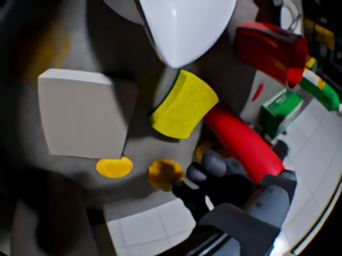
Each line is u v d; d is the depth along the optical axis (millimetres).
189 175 96
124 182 295
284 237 157
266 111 254
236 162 80
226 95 208
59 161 185
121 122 144
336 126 188
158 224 323
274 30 76
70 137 131
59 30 71
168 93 166
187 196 98
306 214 152
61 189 189
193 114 176
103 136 148
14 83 73
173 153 273
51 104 96
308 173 215
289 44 64
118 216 366
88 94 108
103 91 112
